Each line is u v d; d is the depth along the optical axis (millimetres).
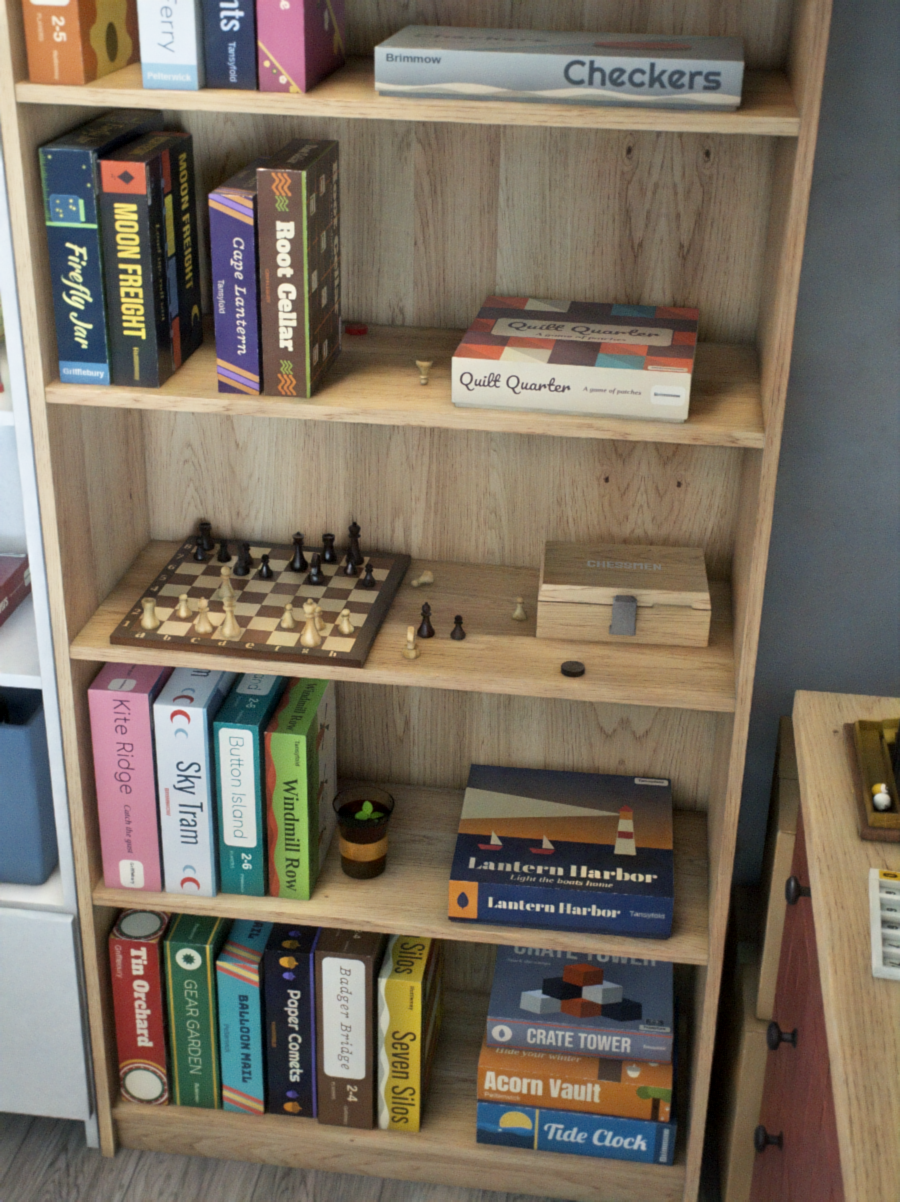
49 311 1914
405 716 2442
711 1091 2580
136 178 1817
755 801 2452
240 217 1819
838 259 2093
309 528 2330
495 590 2236
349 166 2101
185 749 2129
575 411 1864
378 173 2100
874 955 1435
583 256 2110
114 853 2215
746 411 1890
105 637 2087
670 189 2059
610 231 2092
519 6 1990
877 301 2109
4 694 2478
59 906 2262
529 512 2274
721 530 2247
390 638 2100
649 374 1828
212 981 2295
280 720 2144
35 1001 2314
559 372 1844
